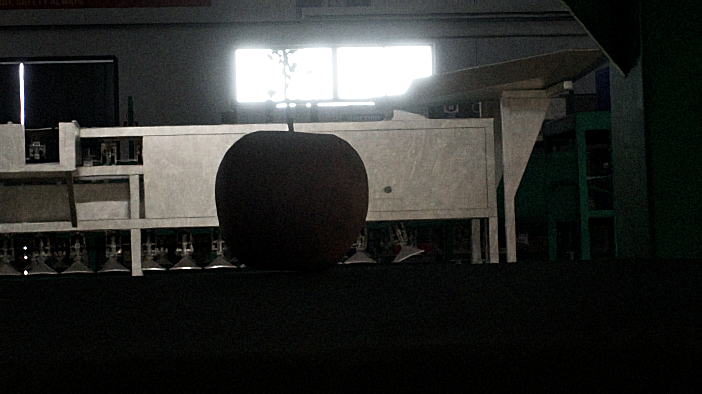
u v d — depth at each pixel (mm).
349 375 211
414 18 27308
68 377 207
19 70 26788
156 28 26768
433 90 7199
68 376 207
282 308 362
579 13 1050
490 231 7358
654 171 1013
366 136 7318
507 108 7299
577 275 586
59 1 26596
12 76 26798
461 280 570
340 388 211
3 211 7426
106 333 275
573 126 7326
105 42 26652
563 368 215
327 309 348
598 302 335
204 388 209
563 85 7000
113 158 7414
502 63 6943
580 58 6828
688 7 1022
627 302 330
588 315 280
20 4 26516
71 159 6719
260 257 856
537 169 10422
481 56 27410
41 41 26526
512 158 7330
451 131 7367
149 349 225
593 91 27612
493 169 7377
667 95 1017
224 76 26858
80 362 208
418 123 7346
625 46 1053
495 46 27450
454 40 27370
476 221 7779
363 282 591
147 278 857
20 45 26480
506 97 7296
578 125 7257
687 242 1013
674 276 525
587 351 216
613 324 249
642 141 1021
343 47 27232
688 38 1021
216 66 26852
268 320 304
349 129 7306
